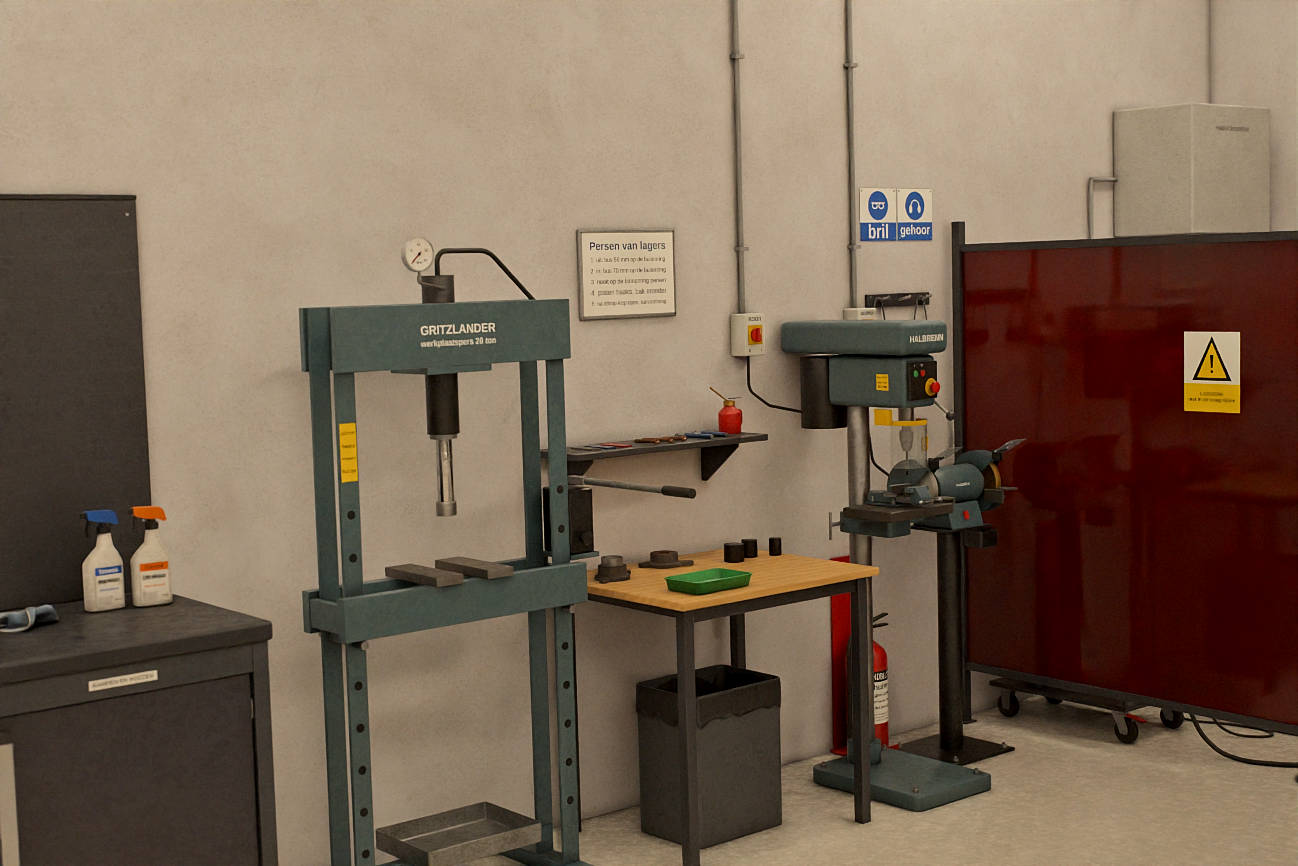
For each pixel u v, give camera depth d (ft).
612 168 19.576
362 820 16.247
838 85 21.758
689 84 20.228
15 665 13.304
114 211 15.895
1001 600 22.916
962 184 23.314
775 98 21.094
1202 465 20.463
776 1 21.029
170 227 16.317
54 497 15.672
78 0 15.666
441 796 18.533
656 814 19.042
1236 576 20.231
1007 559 22.788
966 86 23.270
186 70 16.343
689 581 18.340
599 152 19.450
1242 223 25.210
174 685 14.173
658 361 20.134
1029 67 24.074
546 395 17.400
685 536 20.522
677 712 18.619
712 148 20.498
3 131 15.303
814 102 21.510
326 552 16.375
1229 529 20.254
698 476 20.605
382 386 17.838
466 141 18.337
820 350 20.666
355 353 15.870
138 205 16.111
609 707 19.921
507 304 16.899
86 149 15.778
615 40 19.516
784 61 21.159
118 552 16.074
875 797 20.150
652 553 19.589
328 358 16.290
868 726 19.302
